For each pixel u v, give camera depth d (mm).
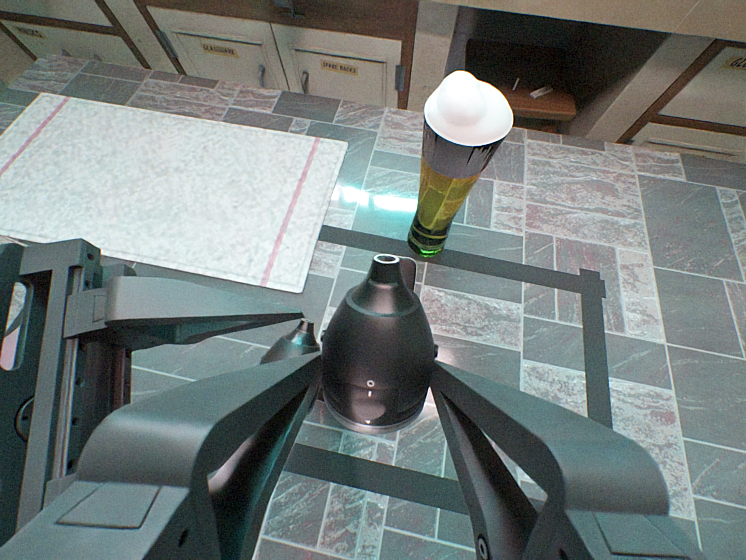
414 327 90
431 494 308
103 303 110
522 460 56
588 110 763
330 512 301
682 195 467
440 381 106
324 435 328
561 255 422
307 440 326
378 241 426
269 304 131
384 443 326
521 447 56
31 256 116
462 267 411
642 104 655
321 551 288
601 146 506
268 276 397
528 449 54
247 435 60
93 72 561
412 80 708
